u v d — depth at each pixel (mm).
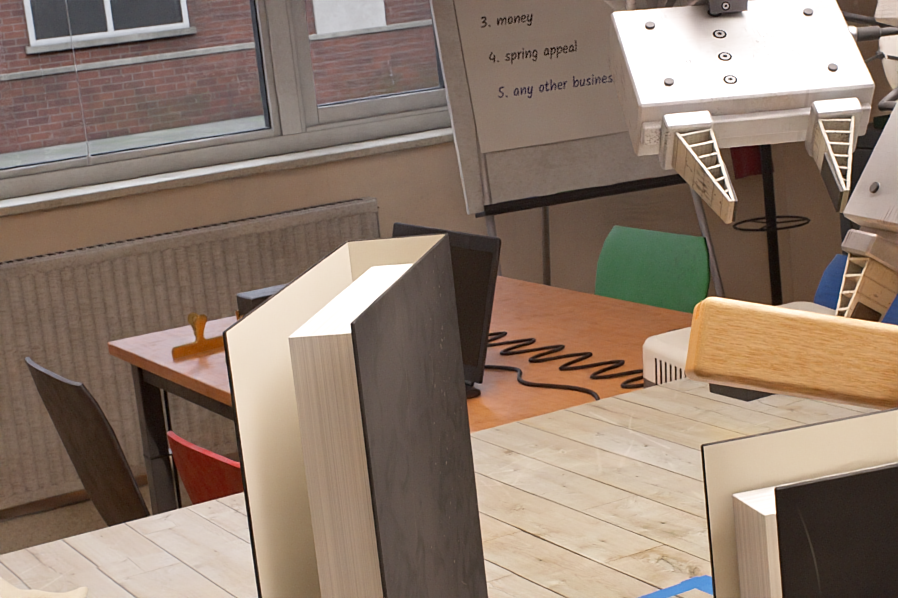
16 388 4367
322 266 1173
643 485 1674
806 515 698
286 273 4696
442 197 5012
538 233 5184
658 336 2422
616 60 1035
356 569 1009
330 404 992
